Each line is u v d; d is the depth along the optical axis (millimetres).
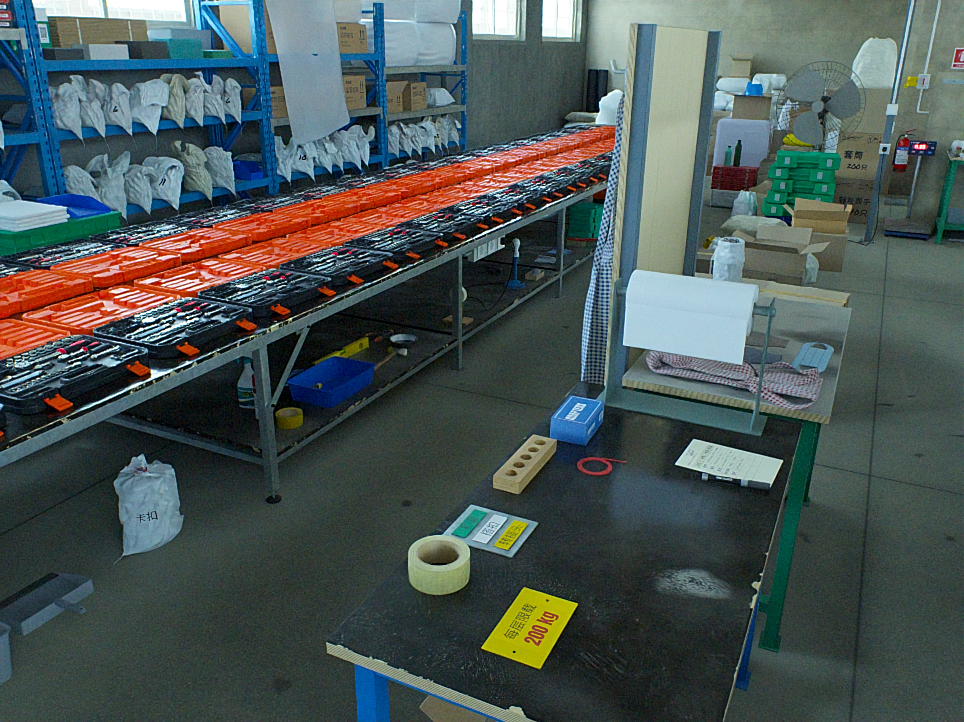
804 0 13026
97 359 2433
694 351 1970
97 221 4119
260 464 3123
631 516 1626
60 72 5600
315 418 3412
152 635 2445
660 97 2353
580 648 1267
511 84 12193
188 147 5930
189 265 3438
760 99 9935
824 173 6922
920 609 2602
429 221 4367
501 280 5453
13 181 5430
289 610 2560
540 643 1273
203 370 2564
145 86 5398
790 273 5505
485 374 4416
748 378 2223
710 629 1312
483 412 3958
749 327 1917
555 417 1927
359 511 3107
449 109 9204
